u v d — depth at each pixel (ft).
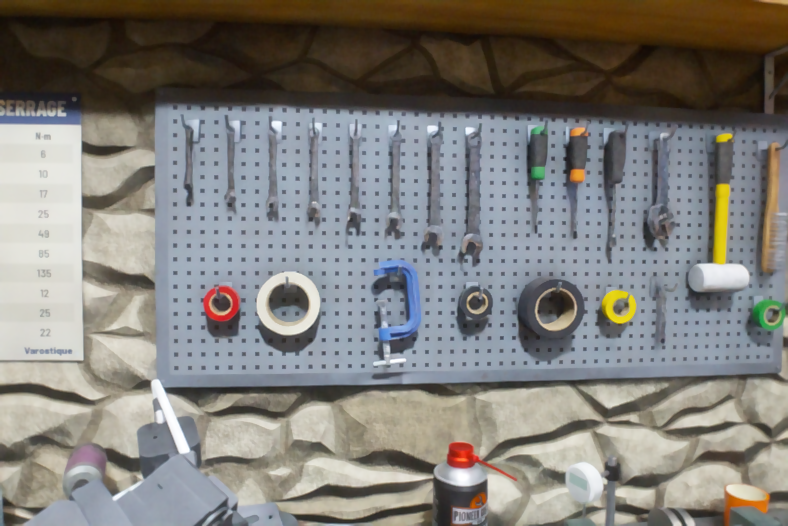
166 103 3.108
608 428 3.552
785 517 3.602
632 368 3.485
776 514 3.648
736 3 2.815
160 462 1.327
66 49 3.095
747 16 2.971
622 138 3.253
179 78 3.173
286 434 3.321
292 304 3.230
